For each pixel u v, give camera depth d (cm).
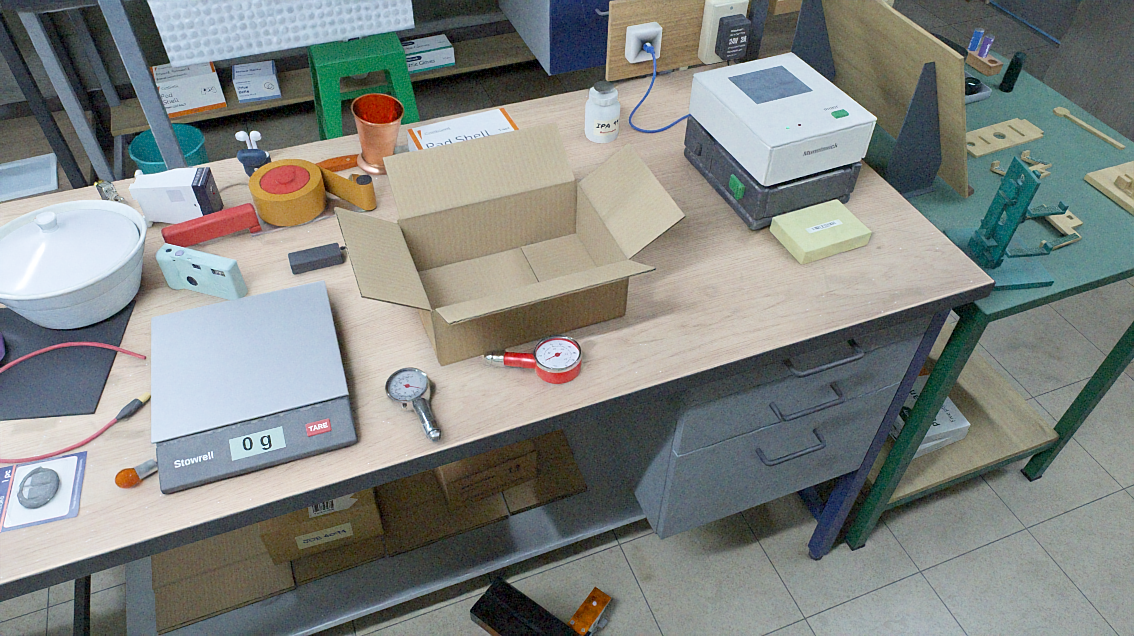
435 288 114.8
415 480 175.7
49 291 101.4
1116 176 147.6
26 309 102.4
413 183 111.5
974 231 136.5
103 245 106.6
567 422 102.4
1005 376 220.9
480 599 150.8
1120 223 140.2
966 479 181.7
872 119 118.1
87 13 263.0
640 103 145.5
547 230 121.3
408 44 297.6
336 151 138.8
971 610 175.3
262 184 123.4
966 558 183.7
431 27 308.8
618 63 149.6
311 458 95.8
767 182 118.0
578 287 94.3
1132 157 153.9
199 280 111.9
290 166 126.6
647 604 175.4
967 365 199.7
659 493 137.3
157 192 120.1
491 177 114.0
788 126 116.5
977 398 192.5
